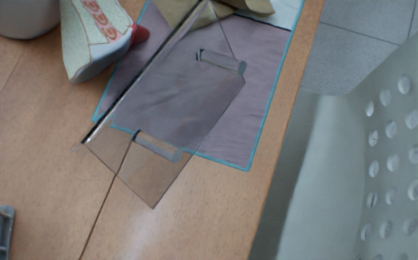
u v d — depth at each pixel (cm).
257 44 53.4
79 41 45.4
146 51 52.9
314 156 78.7
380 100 68.0
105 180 47.6
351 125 76.4
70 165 48.1
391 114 64.9
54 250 45.1
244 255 45.2
